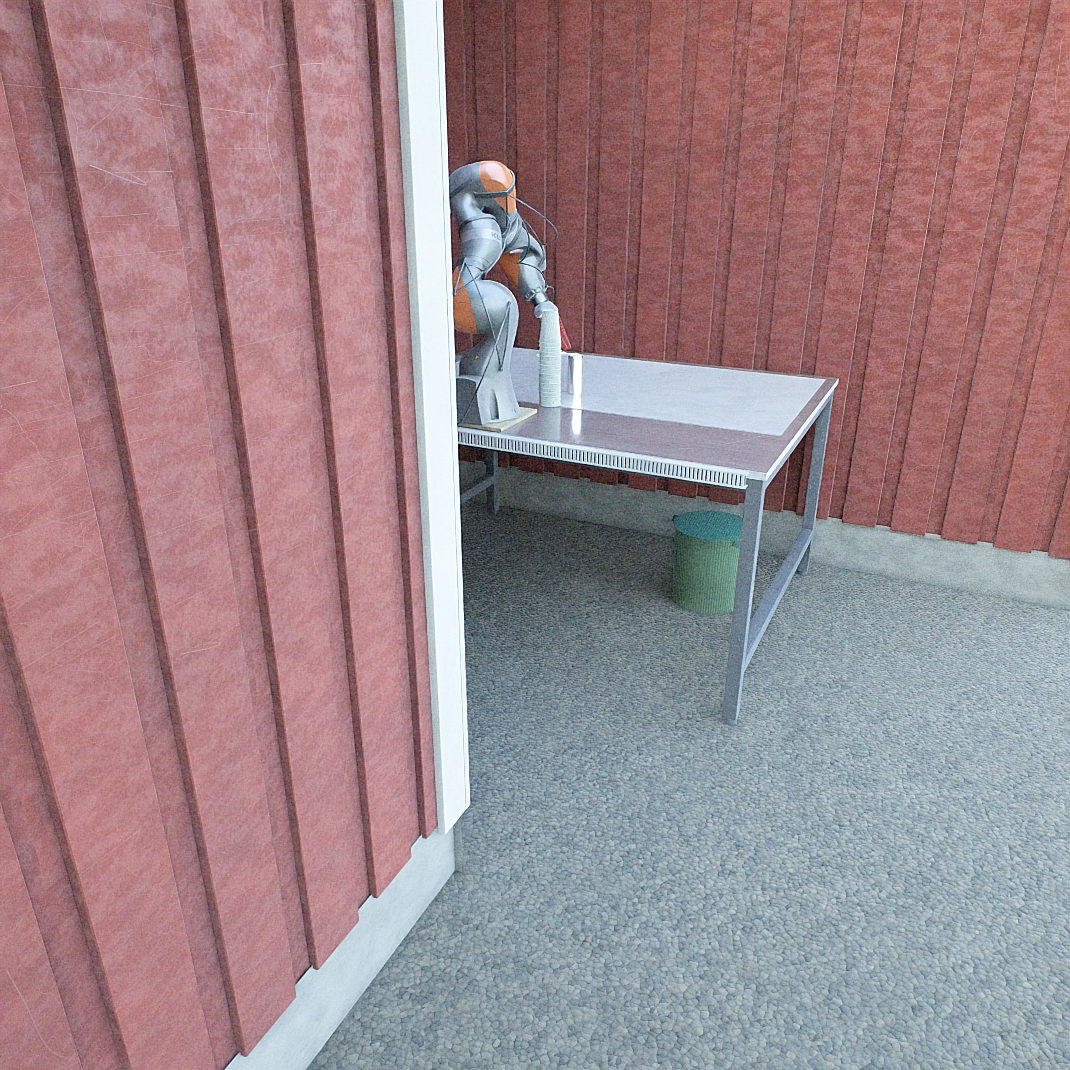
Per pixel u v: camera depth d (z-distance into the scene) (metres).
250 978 1.509
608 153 3.680
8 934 1.052
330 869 1.680
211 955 1.432
